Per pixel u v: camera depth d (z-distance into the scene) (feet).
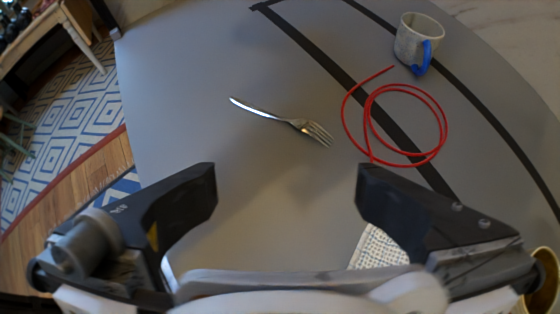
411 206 0.293
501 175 1.019
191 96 1.362
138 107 1.371
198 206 0.372
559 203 0.894
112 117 4.412
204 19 1.737
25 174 4.045
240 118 1.262
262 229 1.013
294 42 1.505
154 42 1.674
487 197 0.980
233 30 1.621
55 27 4.735
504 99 1.232
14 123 5.035
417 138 1.146
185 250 0.989
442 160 1.085
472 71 1.343
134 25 1.870
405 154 1.099
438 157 1.093
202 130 1.249
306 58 1.429
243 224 1.026
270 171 1.123
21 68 5.161
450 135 1.141
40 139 4.465
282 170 1.121
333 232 0.987
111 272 0.166
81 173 3.910
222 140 1.212
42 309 0.630
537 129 1.120
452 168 1.063
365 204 0.386
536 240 0.841
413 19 1.245
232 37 1.582
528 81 1.290
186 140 1.230
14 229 3.438
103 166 3.931
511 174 1.015
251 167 1.138
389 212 0.342
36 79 5.928
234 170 1.137
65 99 4.967
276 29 1.585
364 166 0.410
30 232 3.405
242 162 1.152
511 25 1.180
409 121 1.191
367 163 0.425
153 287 0.204
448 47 1.451
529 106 1.202
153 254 0.210
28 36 2.870
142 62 1.573
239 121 1.255
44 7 2.807
